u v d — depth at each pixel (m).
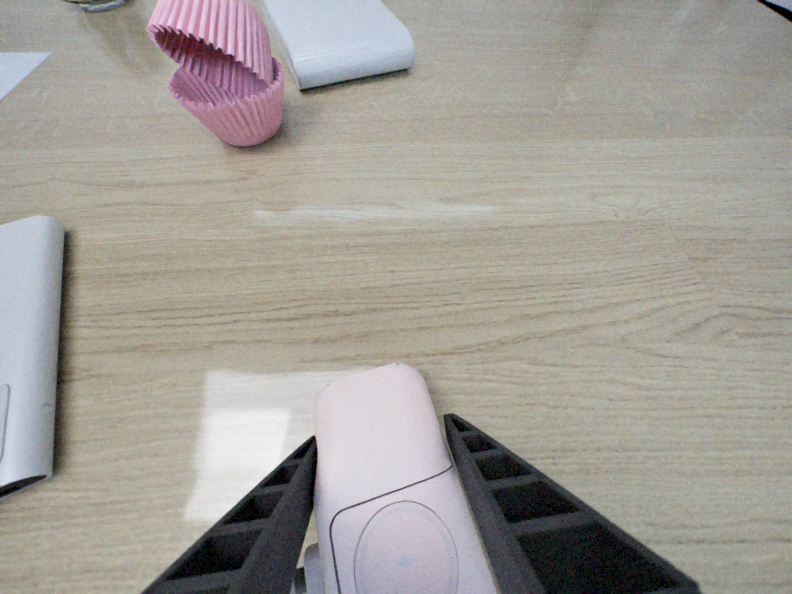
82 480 0.109
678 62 0.273
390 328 0.140
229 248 0.161
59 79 0.238
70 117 0.214
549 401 0.126
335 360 0.132
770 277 0.159
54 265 0.144
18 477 0.098
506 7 0.324
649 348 0.138
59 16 0.293
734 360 0.136
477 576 0.078
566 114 0.228
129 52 0.260
